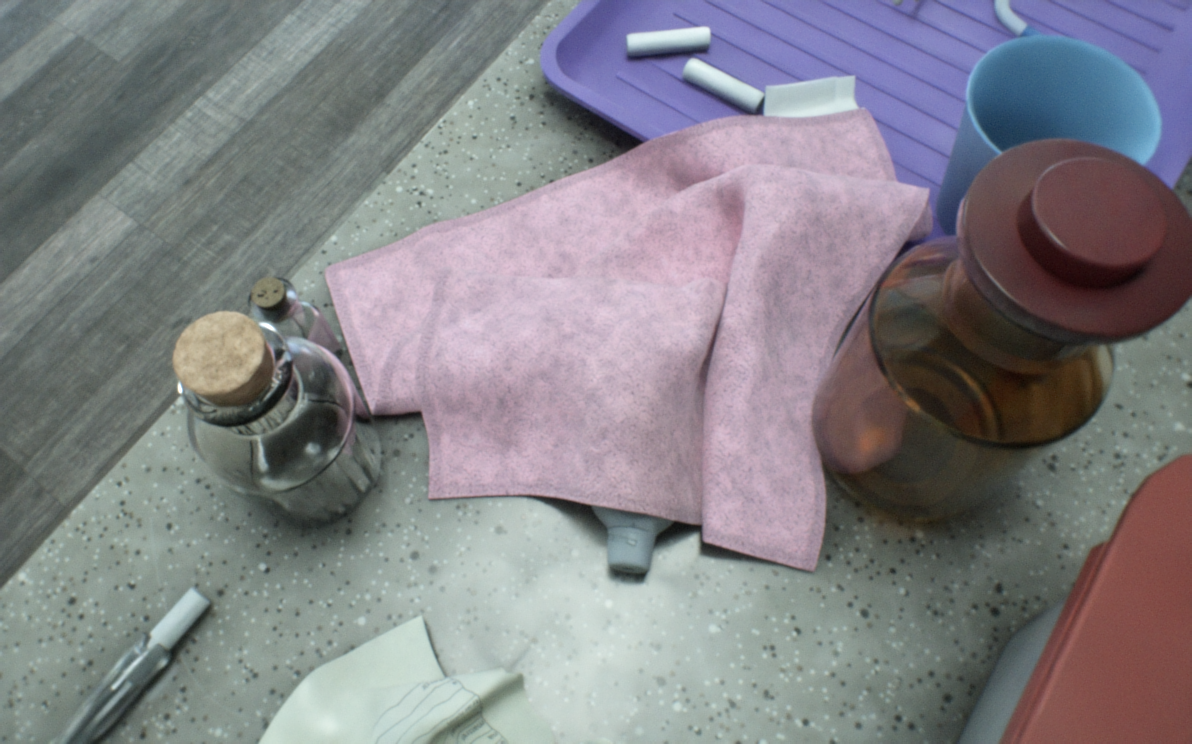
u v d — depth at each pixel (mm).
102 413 1375
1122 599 219
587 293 362
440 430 367
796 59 443
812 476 349
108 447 1351
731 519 338
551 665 332
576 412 345
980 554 341
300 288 406
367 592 347
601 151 430
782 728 319
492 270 403
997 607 332
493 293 379
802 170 367
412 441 372
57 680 339
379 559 352
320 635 341
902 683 323
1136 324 217
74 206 1544
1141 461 352
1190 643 214
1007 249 227
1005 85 366
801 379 367
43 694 337
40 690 337
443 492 360
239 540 358
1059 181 224
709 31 441
